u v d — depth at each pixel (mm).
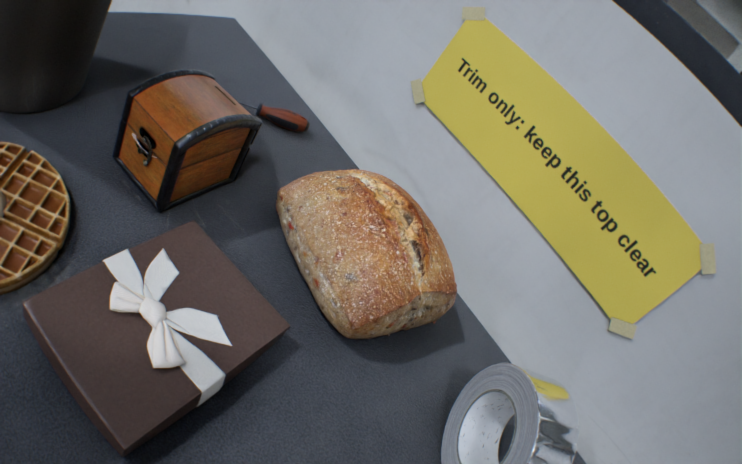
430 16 624
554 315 595
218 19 795
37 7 338
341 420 422
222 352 378
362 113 741
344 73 749
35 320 306
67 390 312
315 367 445
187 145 417
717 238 438
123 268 376
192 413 357
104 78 547
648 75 455
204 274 417
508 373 412
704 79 426
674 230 469
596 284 545
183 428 345
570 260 563
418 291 468
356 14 707
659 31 447
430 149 673
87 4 381
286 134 662
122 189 458
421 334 544
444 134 652
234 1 904
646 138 474
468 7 578
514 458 357
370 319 444
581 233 547
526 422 364
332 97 776
